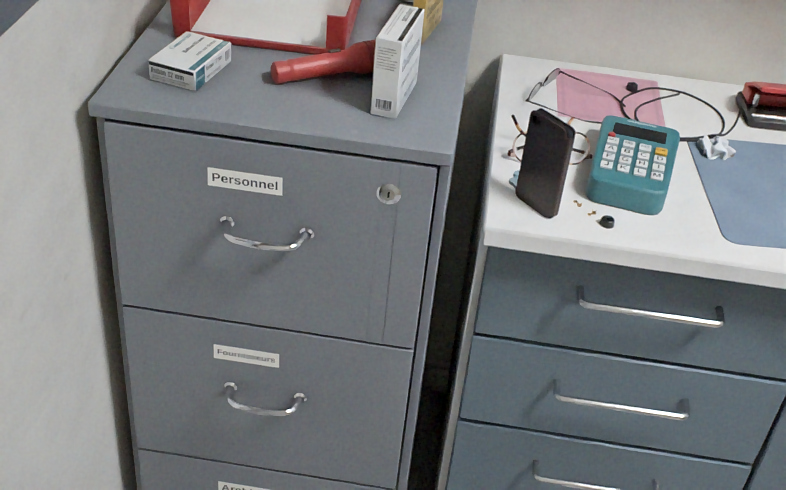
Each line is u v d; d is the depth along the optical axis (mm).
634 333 1481
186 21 1409
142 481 1707
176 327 1480
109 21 1370
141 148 1298
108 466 1656
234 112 1276
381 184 1279
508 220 1376
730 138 1609
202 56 1327
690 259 1342
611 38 1764
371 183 1280
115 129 1286
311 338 1455
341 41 1403
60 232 1306
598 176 1407
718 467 1622
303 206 1316
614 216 1404
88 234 1408
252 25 1473
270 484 1664
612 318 1470
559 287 1450
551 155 1337
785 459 1588
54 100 1226
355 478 1625
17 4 918
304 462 1620
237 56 1400
